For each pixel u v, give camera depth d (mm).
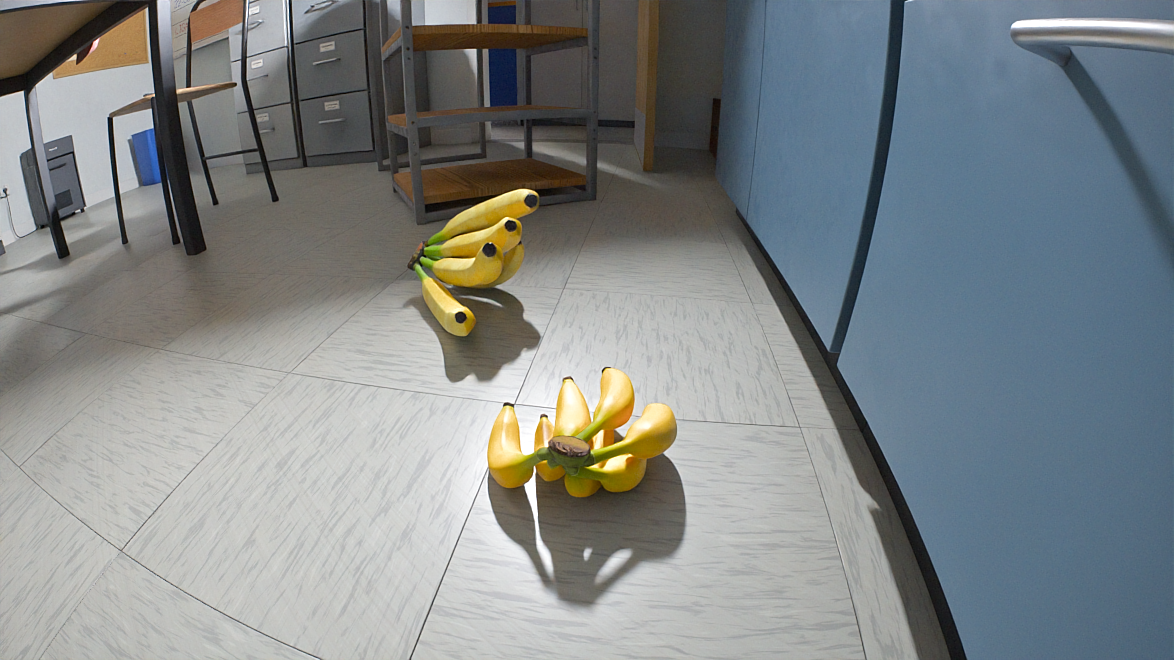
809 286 459
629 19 3268
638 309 682
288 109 2031
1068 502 111
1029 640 108
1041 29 93
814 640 248
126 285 804
